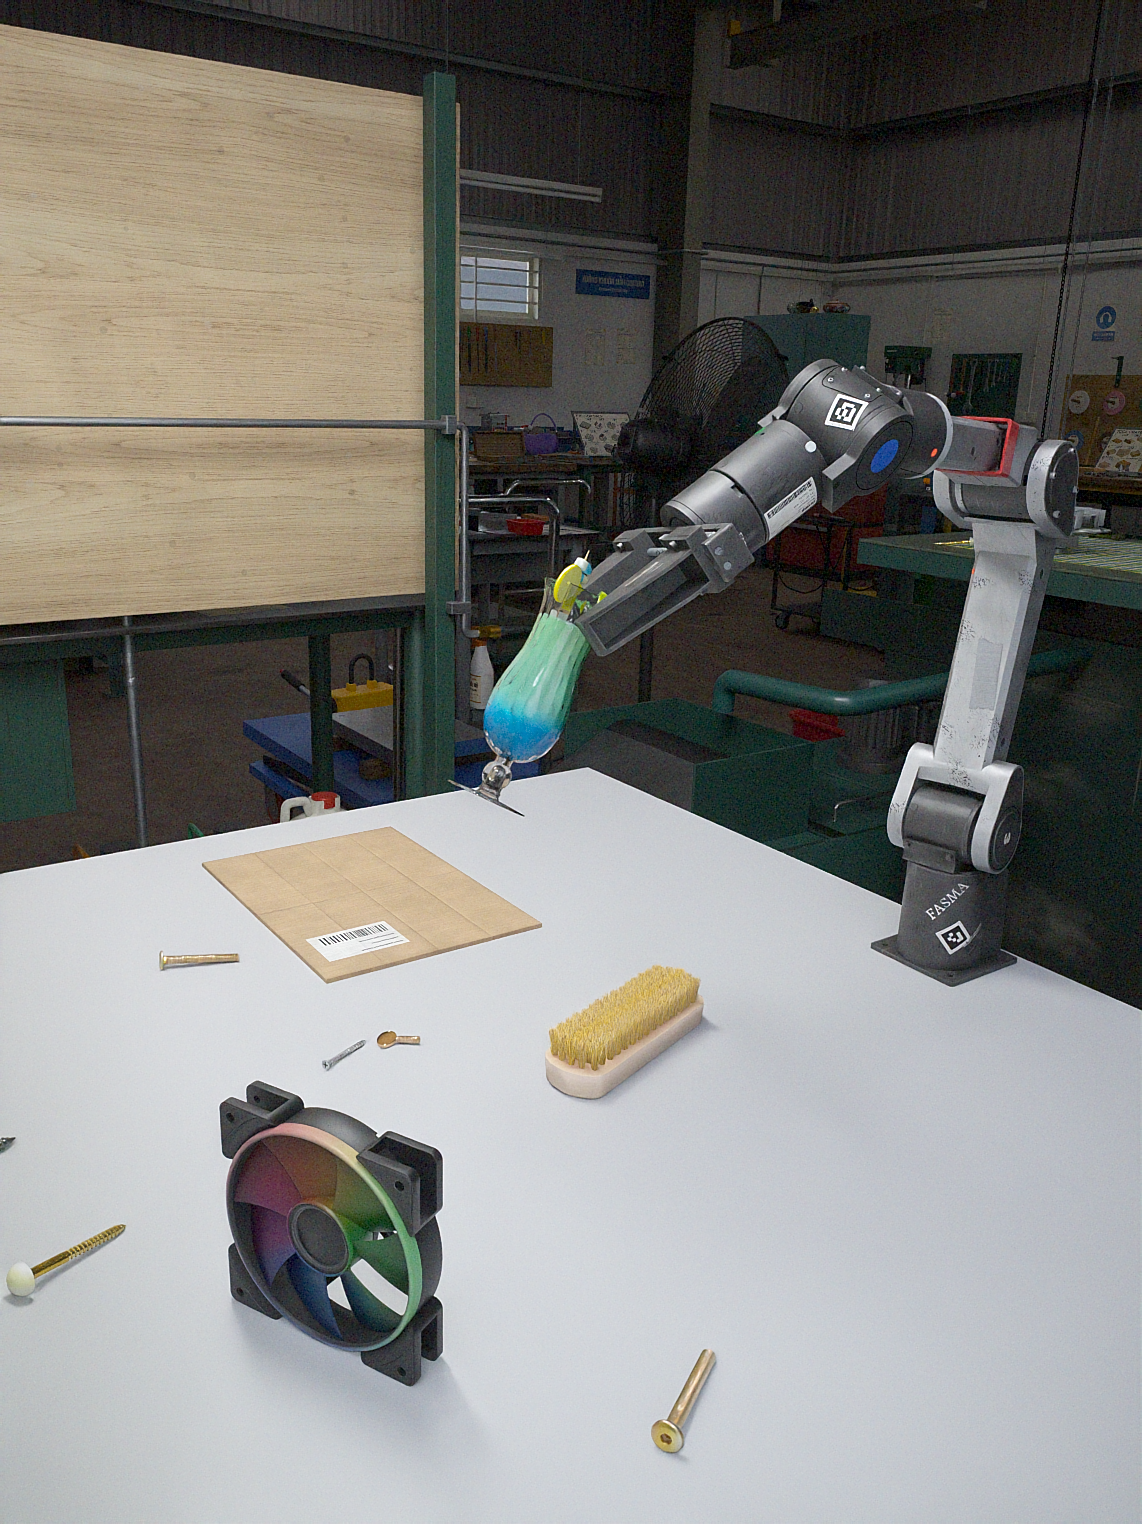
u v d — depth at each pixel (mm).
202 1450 558
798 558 8692
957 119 10781
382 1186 573
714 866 1263
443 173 1955
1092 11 9656
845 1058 903
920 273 11122
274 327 1906
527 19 9712
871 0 8679
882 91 11385
